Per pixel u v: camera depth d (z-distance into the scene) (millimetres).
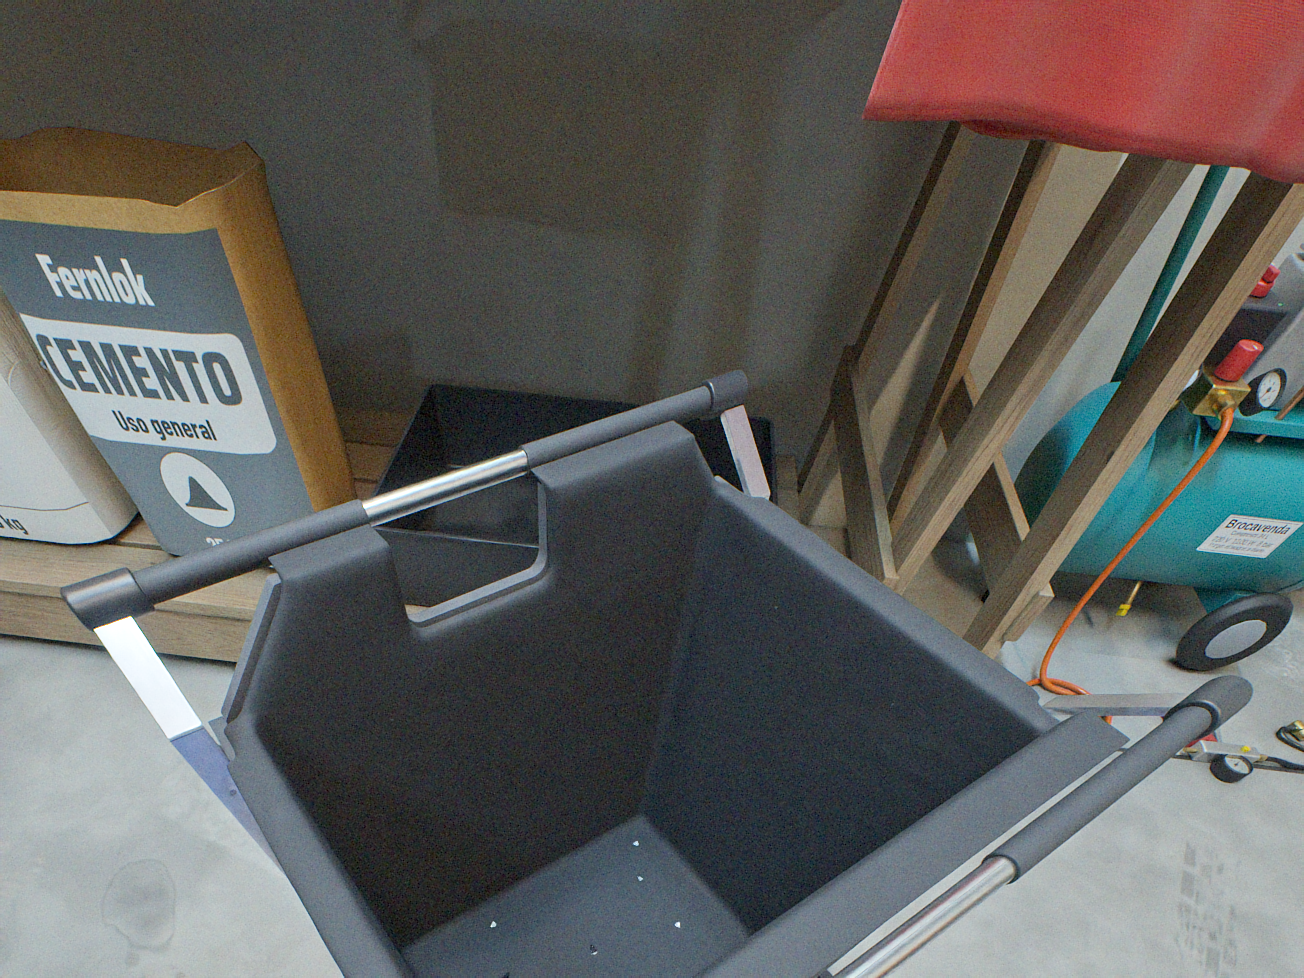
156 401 660
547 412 891
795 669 446
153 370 635
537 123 779
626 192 822
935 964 751
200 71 779
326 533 323
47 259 568
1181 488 750
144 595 295
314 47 750
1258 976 754
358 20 727
